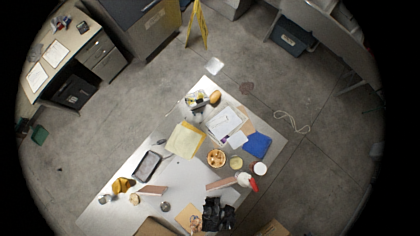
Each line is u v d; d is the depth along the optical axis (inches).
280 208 71.65
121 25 54.03
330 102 81.37
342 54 58.47
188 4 92.03
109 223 37.97
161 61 84.75
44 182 72.41
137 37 64.21
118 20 52.65
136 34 62.58
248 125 42.68
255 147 41.35
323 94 82.16
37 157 74.73
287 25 75.53
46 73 51.79
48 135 77.02
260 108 80.40
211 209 37.33
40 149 75.56
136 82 82.51
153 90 81.75
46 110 79.53
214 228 37.26
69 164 74.50
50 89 61.09
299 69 84.65
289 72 84.22
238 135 42.20
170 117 43.14
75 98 71.37
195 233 37.50
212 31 88.40
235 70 84.07
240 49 86.40
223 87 82.29
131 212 38.62
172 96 81.23
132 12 54.26
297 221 70.42
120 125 78.35
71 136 77.10
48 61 52.61
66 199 71.25
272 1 85.78
